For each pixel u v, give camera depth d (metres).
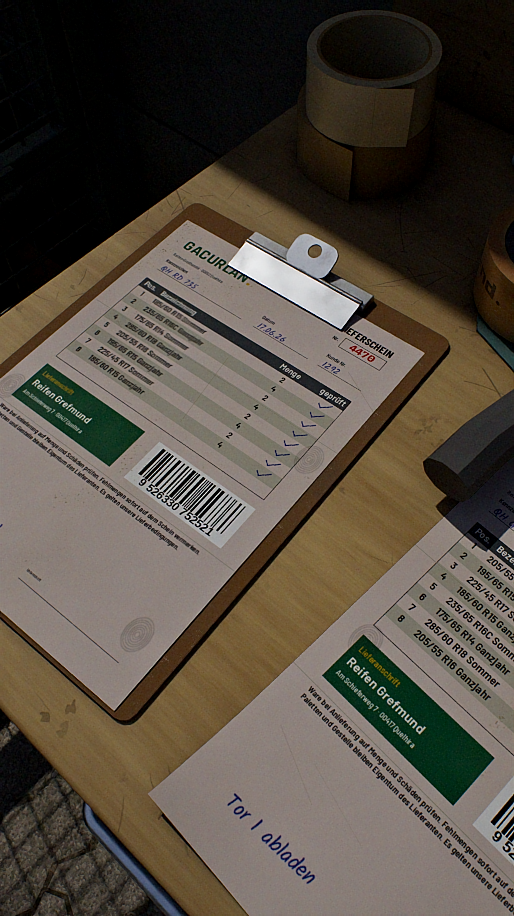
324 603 0.441
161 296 0.557
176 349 0.532
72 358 0.530
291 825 0.382
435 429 0.498
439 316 0.546
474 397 0.510
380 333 0.535
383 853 0.374
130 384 0.517
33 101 1.206
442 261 0.572
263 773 0.393
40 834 1.160
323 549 0.458
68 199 1.517
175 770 0.389
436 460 0.442
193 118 1.068
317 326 0.539
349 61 0.596
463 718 0.406
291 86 0.898
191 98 1.041
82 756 0.402
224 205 0.608
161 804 0.379
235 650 0.428
